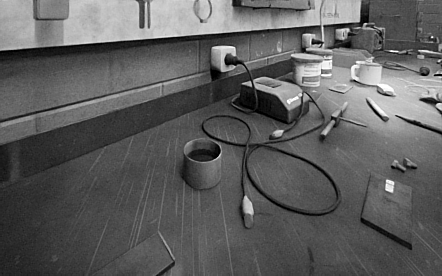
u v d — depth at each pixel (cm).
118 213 30.5
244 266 24.3
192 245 26.5
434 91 70.5
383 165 41.0
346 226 29.1
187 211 31.0
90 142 43.6
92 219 29.6
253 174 38.3
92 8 40.6
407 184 36.4
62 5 34.2
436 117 60.6
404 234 27.3
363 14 216.0
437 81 94.0
